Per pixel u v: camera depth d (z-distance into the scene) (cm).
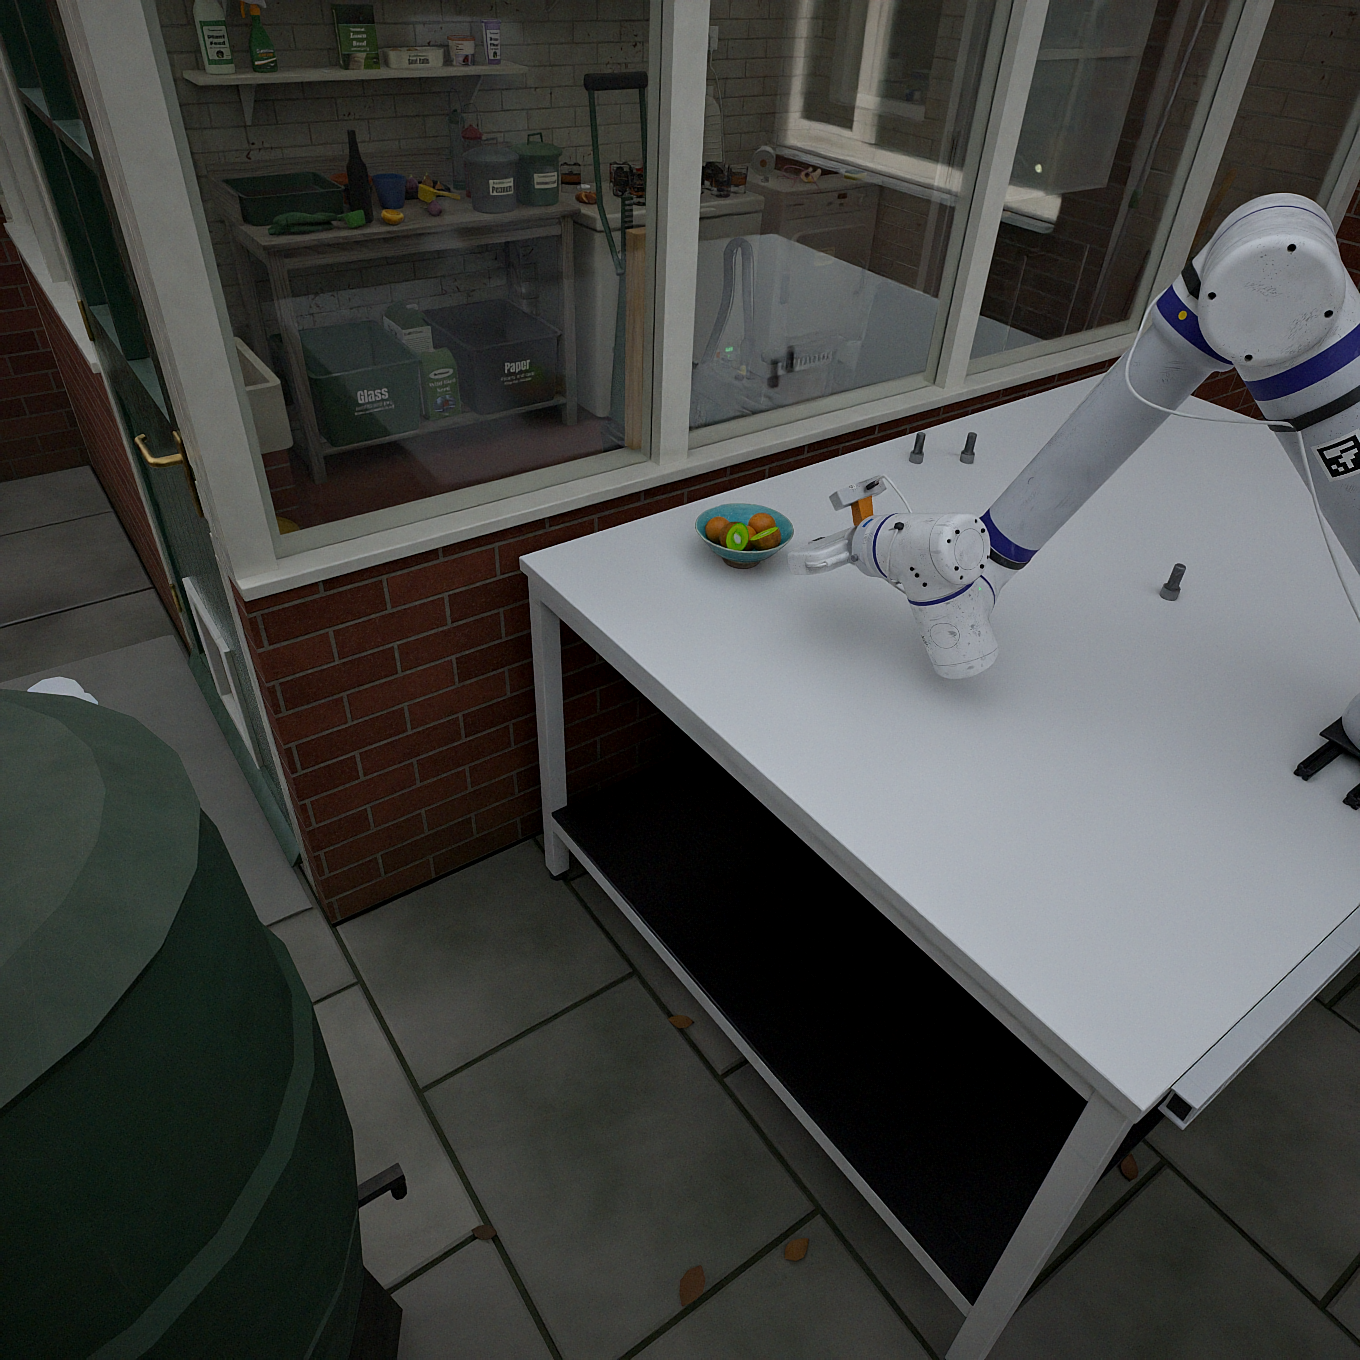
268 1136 88.6
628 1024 204.1
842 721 148.6
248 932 88.2
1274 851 131.3
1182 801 138.1
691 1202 176.6
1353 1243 175.8
